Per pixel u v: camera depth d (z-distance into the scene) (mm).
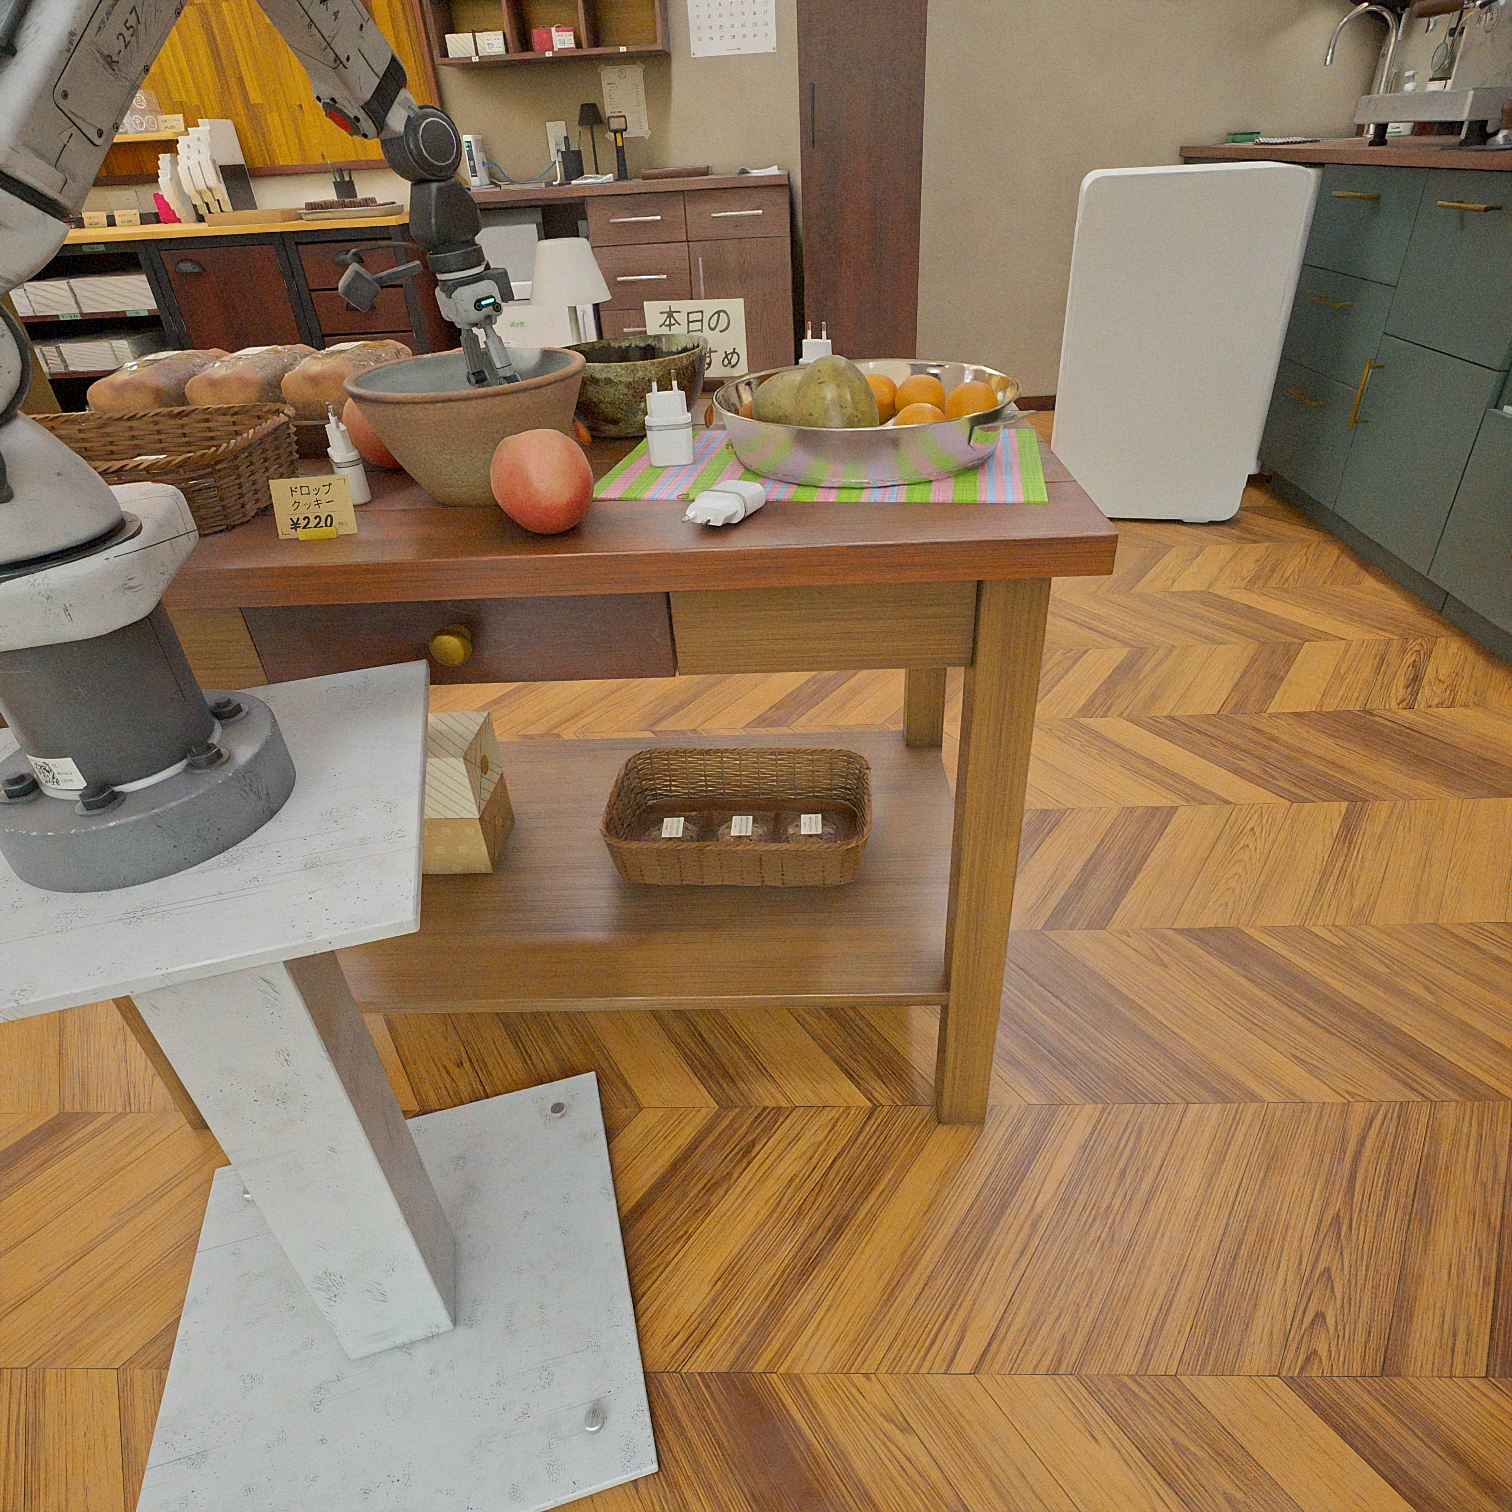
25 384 479
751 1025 1267
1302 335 2634
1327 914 1385
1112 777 1702
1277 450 2791
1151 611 2266
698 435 967
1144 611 2268
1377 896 1412
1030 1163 1077
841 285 3260
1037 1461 837
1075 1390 882
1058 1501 812
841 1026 1257
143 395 982
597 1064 1226
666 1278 989
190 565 727
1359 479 2380
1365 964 1301
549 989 1042
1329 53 3021
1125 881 1468
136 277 3177
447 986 1054
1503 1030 1197
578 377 790
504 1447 855
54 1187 1116
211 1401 900
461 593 727
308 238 3083
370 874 561
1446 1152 1062
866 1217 1034
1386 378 2258
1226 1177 1051
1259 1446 838
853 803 1292
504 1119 1147
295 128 3414
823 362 771
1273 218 2301
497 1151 1110
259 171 3488
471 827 1175
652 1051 1239
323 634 803
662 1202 1061
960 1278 974
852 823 1260
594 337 3400
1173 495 2704
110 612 512
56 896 559
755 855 1127
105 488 527
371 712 728
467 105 3392
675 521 755
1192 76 3287
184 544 600
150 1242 1052
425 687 760
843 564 705
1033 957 1344
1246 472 2625
